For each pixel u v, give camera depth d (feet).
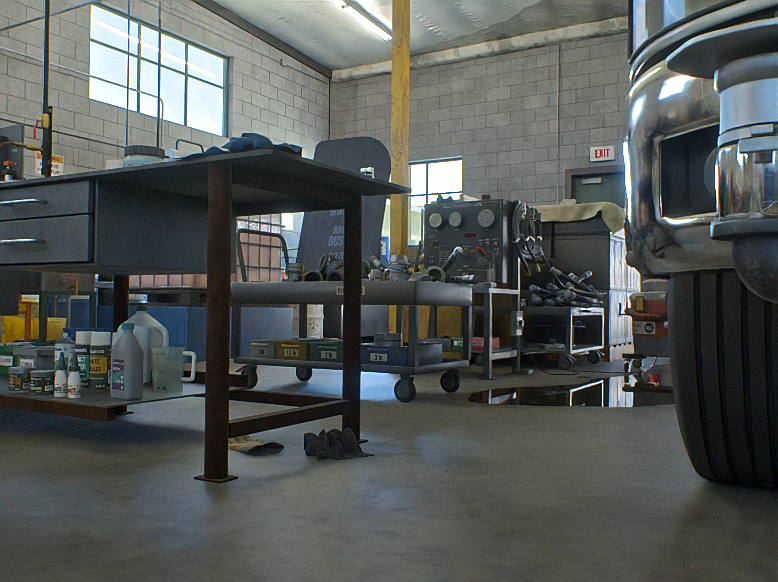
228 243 6.196
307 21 35.350
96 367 8.193
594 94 34.767
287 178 6.920
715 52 2.611
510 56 36.953
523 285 21.359
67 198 7.213
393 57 18.070
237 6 33.982
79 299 25.258
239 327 12.778
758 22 2.382
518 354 16.055
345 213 7.946
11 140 10.993
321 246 13.987
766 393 5.018
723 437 5.379
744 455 5.432
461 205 16.341
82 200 7.097
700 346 5.150
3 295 10.675
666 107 3.641
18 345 10.279
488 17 34.025
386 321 28.313
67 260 7.196
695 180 3.697
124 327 7.635
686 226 3.541
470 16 34.113
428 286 11.275
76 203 7.142
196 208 8.183
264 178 6.638
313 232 14.175
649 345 16.622
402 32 17.953
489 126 37.461
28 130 26.040
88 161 28.156
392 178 18.023
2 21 25.218
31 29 26.137
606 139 34.445
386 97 40.613
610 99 34.384
